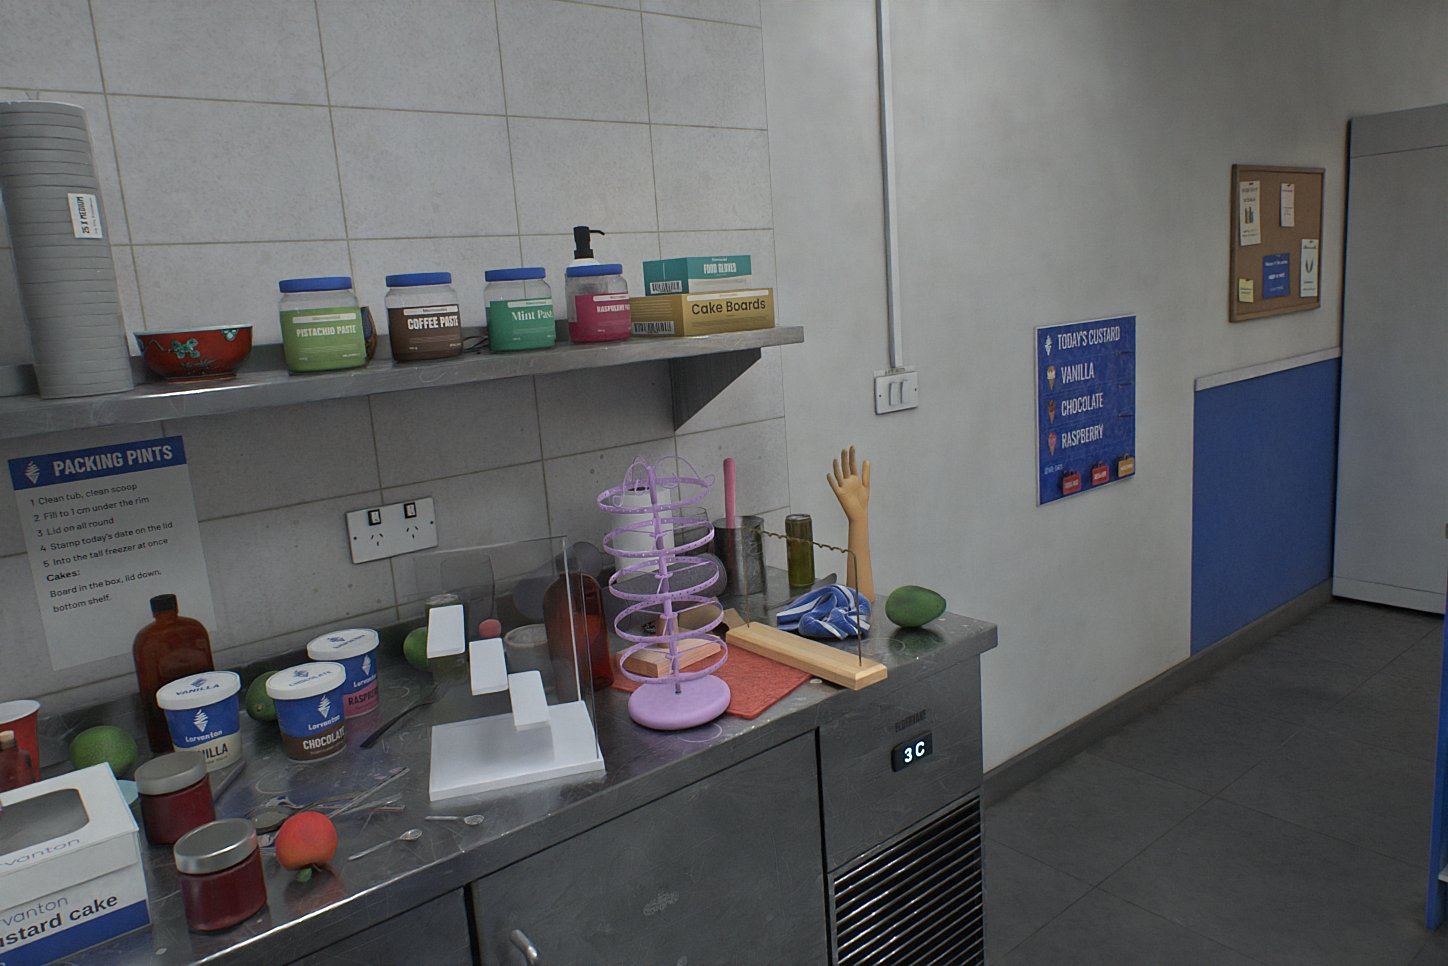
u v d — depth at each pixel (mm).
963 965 1770
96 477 1409
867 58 2268
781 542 2244
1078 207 2841
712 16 1991
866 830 1545
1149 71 3005
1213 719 3265
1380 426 4012
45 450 1369
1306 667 3617
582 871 1217
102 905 966
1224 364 3482
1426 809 2663
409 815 1176
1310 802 2737
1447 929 2196
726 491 1920
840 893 1522
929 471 2542
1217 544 3580
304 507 1590
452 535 1751
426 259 1675
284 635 1589
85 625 1417
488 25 1704
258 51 1486
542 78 1775
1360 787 2794
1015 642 2852
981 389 2643
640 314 1793
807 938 1482
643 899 1281
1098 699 3168
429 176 1665
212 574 1515
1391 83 4169
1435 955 2119
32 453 1360
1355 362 4044
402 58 1619
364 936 1052
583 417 1893
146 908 991
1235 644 3723
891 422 2435
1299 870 2441
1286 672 3586
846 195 2267
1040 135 2698
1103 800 2822
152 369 1424
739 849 1378
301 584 1598
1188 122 3175
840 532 2360
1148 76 3004
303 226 1549
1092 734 3142
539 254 1804
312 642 1490
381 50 1597
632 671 1561
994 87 2558
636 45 1888
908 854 1624
